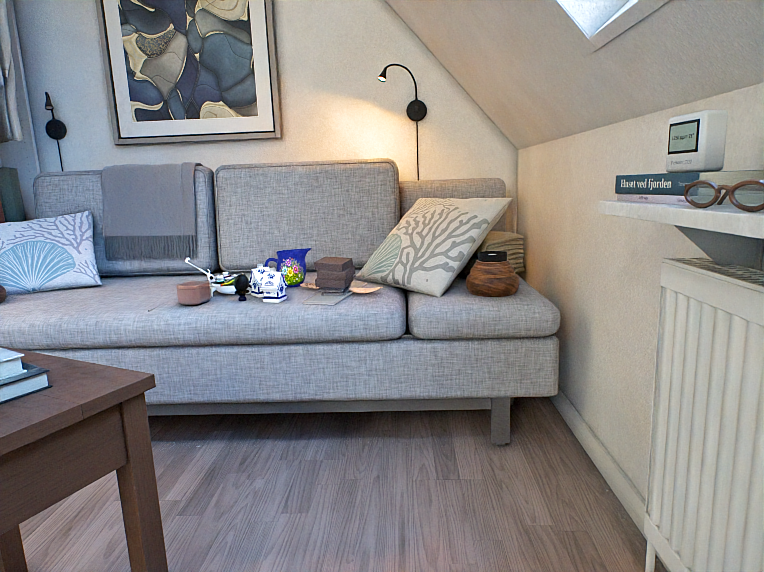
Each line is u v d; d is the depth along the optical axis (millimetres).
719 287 683
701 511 743
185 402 1517
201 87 2249
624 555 1070
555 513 1211
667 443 835
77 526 1232
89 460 729
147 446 809
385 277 1725
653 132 1049
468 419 1703
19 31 2269
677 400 807
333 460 1482
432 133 2283
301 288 1737
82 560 1117
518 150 2260
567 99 1364
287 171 2024
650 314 1085
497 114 2088
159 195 2033
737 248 748
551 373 1454
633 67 977
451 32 1755
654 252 1059
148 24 2208
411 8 1938
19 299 1741
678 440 800
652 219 649
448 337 1442
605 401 1348
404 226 1813
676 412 811
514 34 1324
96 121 2331
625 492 1210
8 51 2036
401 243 1739
